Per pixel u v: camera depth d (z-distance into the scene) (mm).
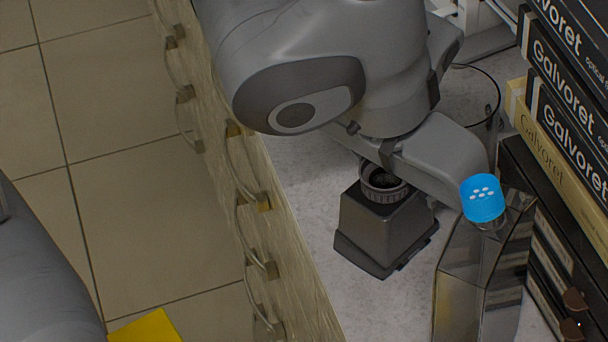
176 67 2409
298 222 1196
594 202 953
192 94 2155
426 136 1002
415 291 1121
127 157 2504
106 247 2320
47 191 2445
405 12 855
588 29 877
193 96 2159
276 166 1257
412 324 1092
